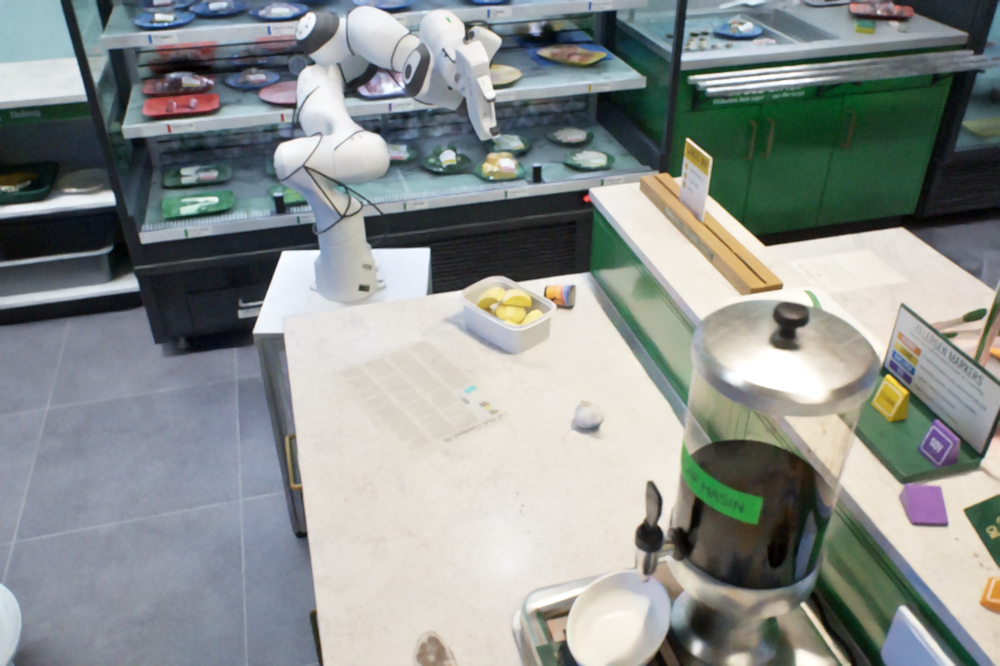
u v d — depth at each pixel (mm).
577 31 3475
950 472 1081
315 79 2047
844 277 1883
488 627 1143
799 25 3496
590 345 1679
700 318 1388
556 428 1475
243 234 2884
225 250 2898
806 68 3143
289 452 1576
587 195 3140
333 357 1653
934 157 3658
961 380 1097
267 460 2632
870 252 1975
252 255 2916
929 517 1014
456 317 1766
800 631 1080
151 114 2807
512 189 3050
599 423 1456
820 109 3342
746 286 1420
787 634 1077
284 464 2222
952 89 3499
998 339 1685
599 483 1364
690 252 1568
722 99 3208
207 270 2929
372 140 1951
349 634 1136
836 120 3388
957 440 1064
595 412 1449
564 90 3086
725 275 1485
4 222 3414
